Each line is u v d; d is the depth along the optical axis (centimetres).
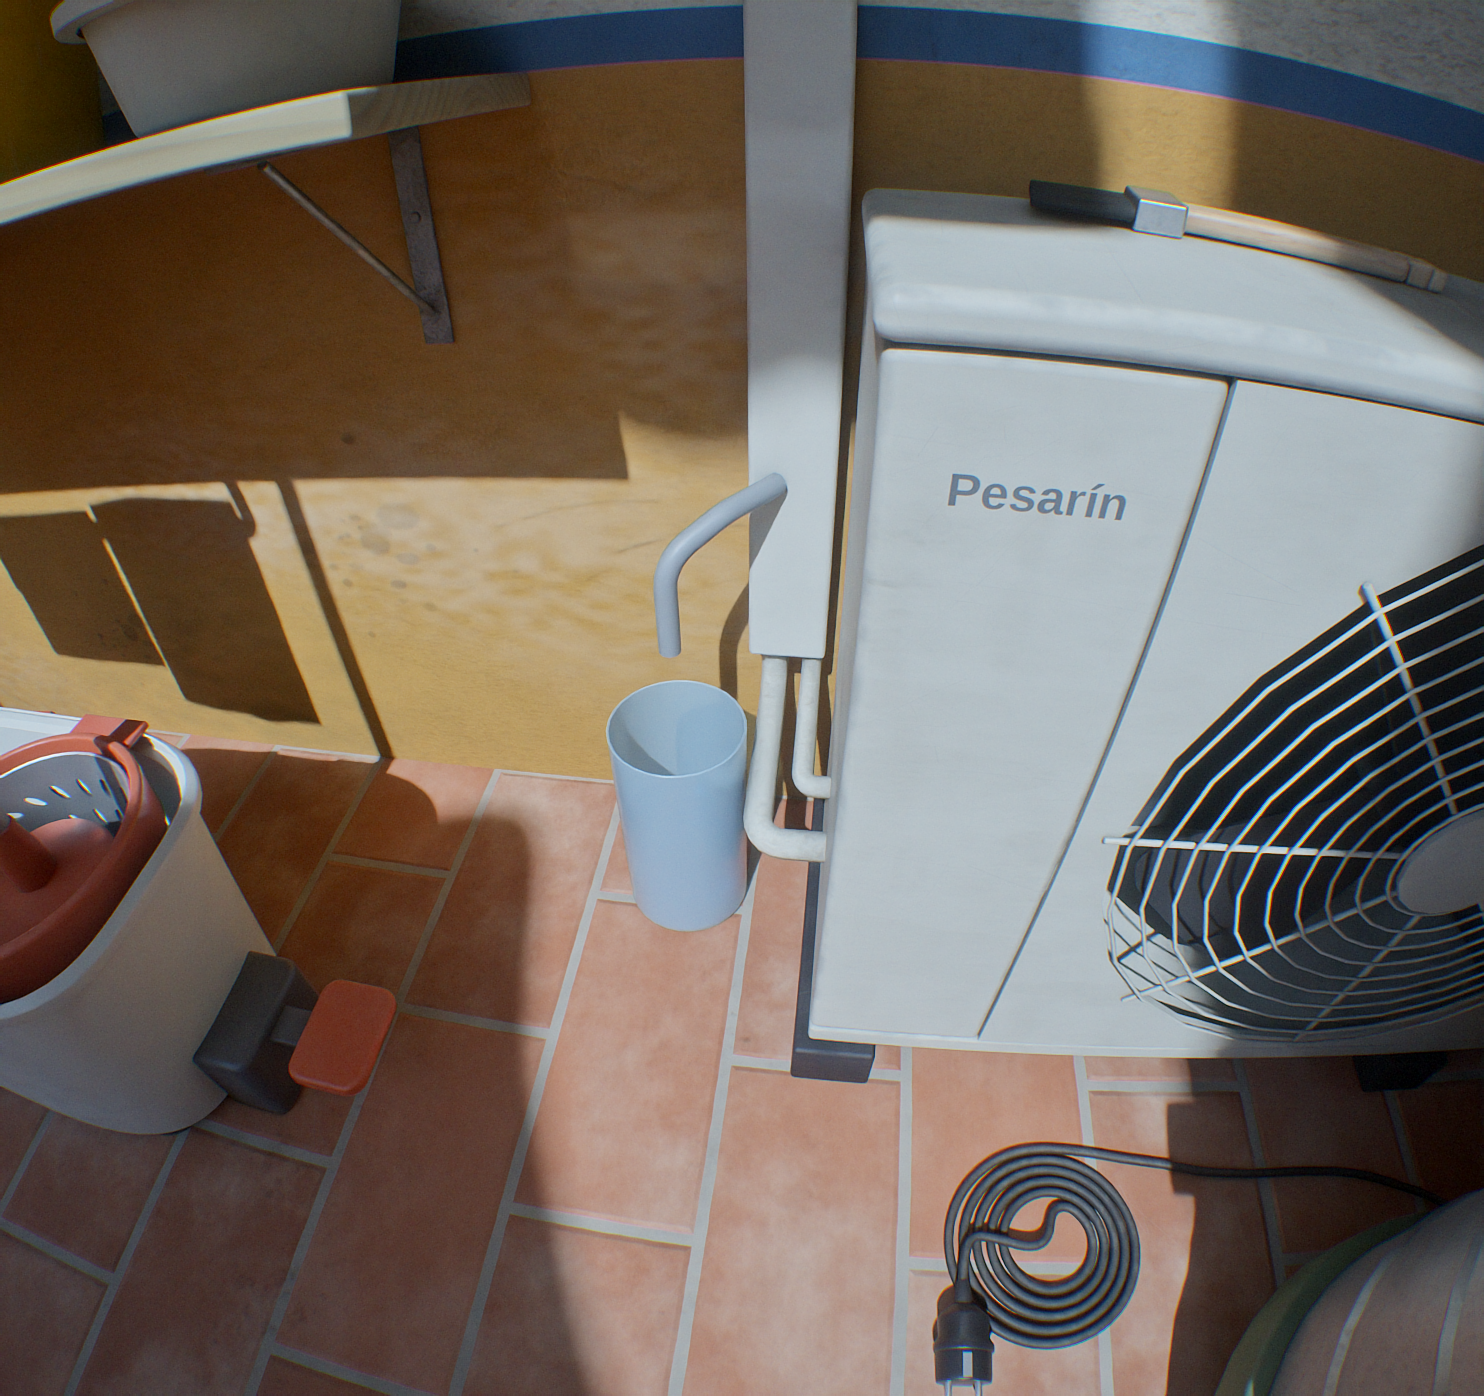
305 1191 52.0
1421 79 32.8
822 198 41.7
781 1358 44.2
